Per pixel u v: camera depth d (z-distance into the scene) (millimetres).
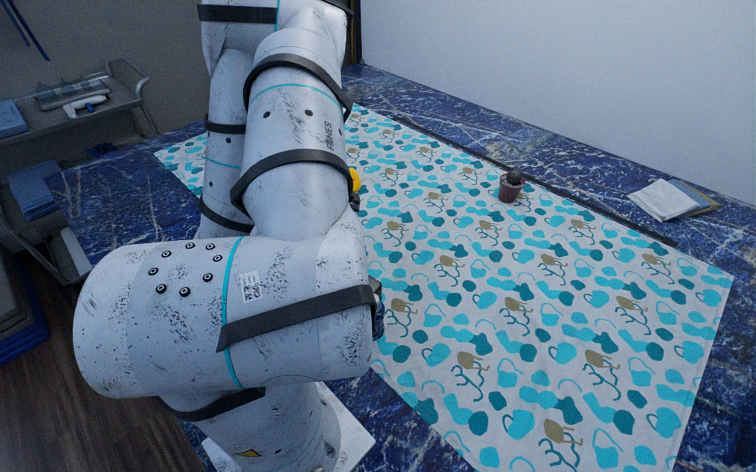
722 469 523
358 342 243
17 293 1581
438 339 673
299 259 254
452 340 672
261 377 250
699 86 902
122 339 231
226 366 240
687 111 943
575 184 1014
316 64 373
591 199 966
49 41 1591
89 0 1616
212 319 234
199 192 998
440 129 1244
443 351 656
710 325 690
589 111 1111
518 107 1267
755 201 936
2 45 1499
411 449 544
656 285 759
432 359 645
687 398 594
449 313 713
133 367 234
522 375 623
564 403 589
